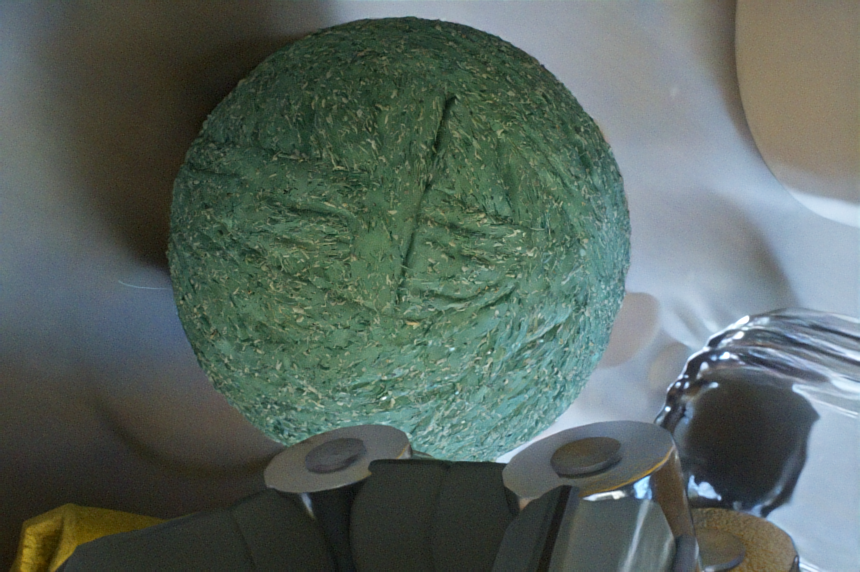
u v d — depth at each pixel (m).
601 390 0.468
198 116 0.389
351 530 0.218
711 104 0.469
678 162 0.467
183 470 0.404
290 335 0.349
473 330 0.346
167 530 0.219
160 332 0.394
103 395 0.389
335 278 0.344
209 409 0.405
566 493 0.203
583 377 0.366
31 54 0.365
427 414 0.352
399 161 0.344
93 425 0.389
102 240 0.382
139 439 0.396
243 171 0.352
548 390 0.358
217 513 0.220
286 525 0.219
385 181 0.343
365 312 0.343
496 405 0.355
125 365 0.391
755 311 0.493
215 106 0.390
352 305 0.344
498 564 0.198
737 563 0.225
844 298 0.512
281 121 0.351
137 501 0.399
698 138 0.469
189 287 0.361
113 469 0.394
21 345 0.377
